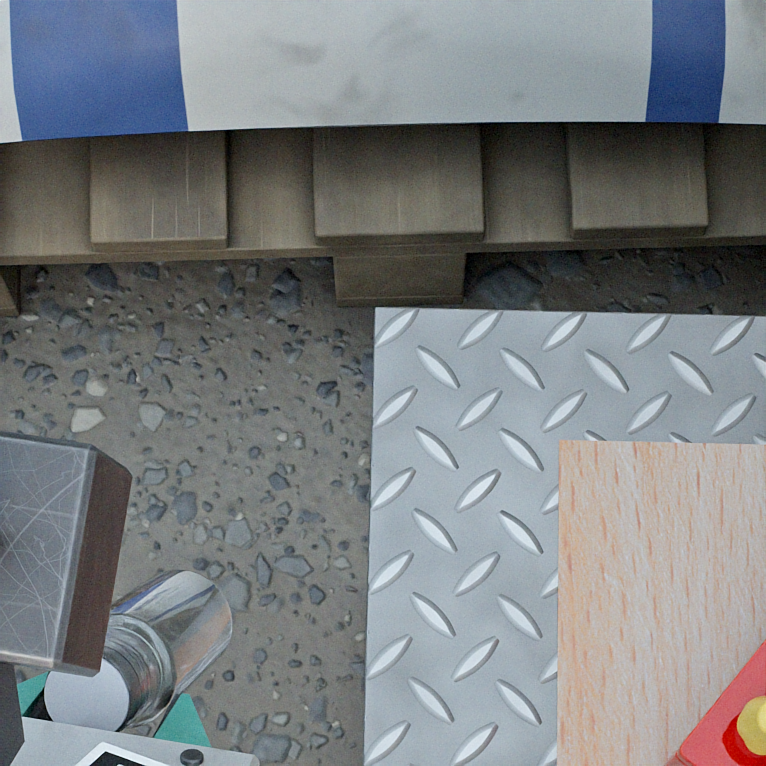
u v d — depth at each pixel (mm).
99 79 1310
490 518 954
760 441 962
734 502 955
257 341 1522
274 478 1500
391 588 947
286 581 1483
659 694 936
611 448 960
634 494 956
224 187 1404
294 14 1290
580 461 959
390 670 939
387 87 1322
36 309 1526
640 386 968
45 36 1305
